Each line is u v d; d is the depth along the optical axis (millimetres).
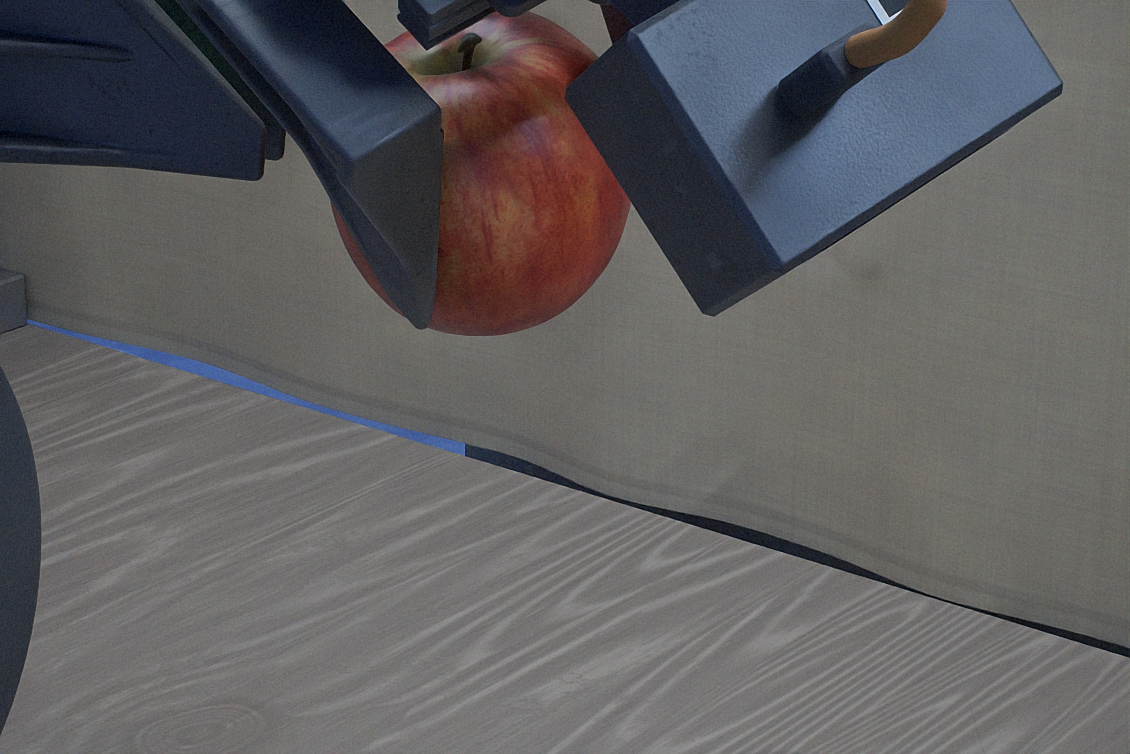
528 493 1189
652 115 446
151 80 578
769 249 440
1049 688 1019
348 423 1266
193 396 1297
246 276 1300
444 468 1215
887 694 1014
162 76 578
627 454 1175
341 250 1250
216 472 1210
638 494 1178
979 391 1054
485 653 1044
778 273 441
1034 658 1042
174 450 1234
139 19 572
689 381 1148
